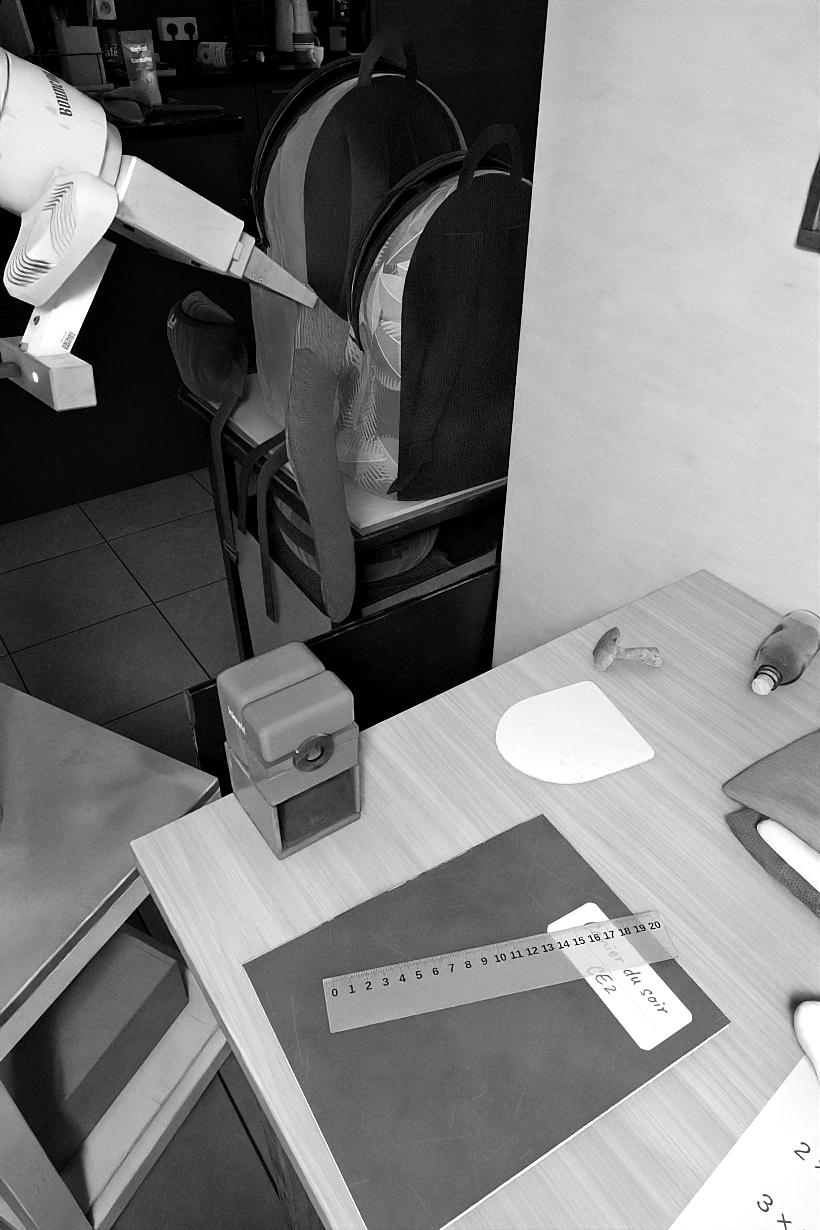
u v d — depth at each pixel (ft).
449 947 1.701
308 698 1.715
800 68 2.071
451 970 1.652
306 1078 1.500
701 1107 1.483
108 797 2.783
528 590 3.758
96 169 1.513
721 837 1.943
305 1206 3.131
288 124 3.450
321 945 1.703
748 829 1.913
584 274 2.863
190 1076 3.422
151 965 3.403
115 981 3.349
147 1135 3.249
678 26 2.289
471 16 3.838
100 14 10.273
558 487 3.351
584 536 3.324
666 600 2.666
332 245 3.637
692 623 2.574
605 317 2.852
